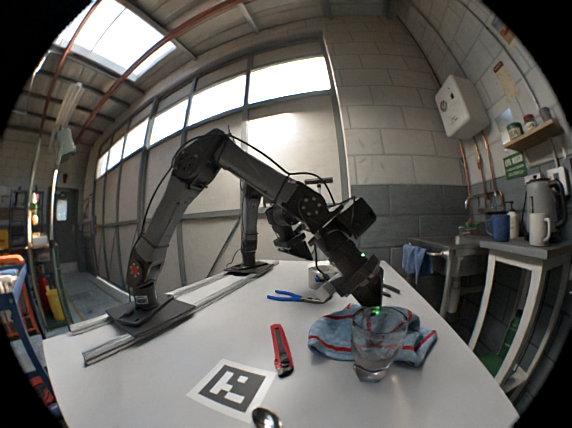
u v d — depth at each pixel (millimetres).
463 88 499
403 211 983
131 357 192
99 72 895
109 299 1632
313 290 591
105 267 2129
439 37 493
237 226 1420
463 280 853
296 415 140
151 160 1761
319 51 1172
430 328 252
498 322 458
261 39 1207
